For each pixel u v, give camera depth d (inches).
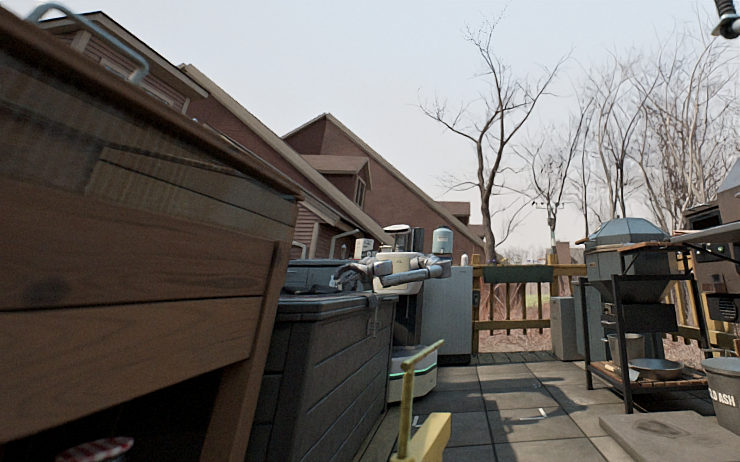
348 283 85.93
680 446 54.59
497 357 132.61
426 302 122.61
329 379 41.99
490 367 116.17
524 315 149.13
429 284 124.77
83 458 21.78
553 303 137.76
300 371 34.75
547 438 61.46
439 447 29.93
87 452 22.49
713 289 56.26
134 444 31.74
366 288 96.26
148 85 290.35
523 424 67.77
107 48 258.59
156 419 33.07
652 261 81.31
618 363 86.54
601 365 87.72
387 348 76.65
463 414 73.47
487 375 105.66
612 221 91.02
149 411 33.20
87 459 21.84
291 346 35.36
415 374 82.01
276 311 35.83
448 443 60.04
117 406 32.46
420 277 74.68
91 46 248.58
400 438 24.36
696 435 58.47
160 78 300.68
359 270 70.90
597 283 87.45
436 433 29.74
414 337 93.09
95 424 31.88
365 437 62.16
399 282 72.32
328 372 41.57
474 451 57.06
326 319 39.96
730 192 51.43
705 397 82.65
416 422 69.40
